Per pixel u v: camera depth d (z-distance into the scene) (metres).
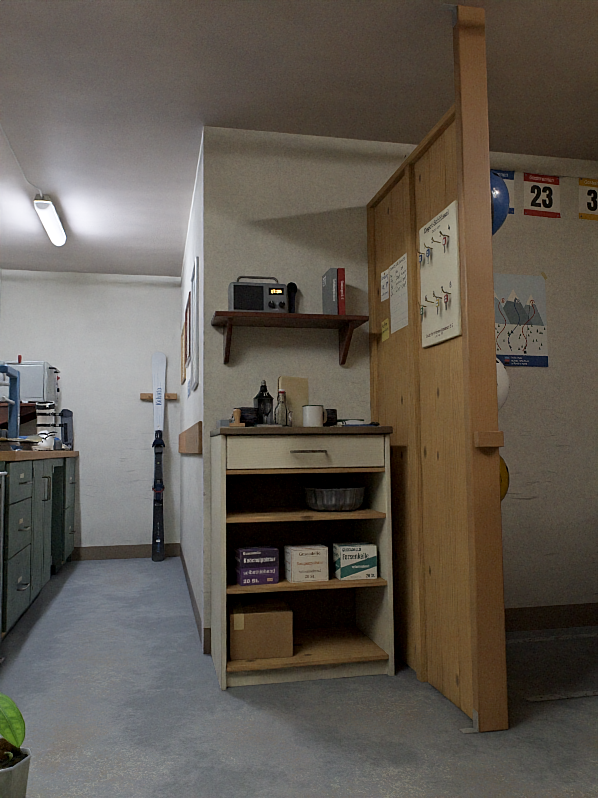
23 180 3.615
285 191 3.083
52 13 2.240
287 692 2.391
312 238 3.093
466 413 2.130
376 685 2.452
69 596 4.012
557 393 3.292
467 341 2.128
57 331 5.421
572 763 1.834
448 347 2.319
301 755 1.898
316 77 2.642
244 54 2.483
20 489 3.167
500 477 2.263
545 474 3.245
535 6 2.230
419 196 2.581
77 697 2.364
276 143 3.092
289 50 2.461
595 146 3.276
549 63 2.562
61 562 4.720
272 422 2.734
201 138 3.149
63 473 4.793
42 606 3.760
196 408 3.421
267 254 3.042
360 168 3.169
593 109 2.916
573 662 2.690
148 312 5.583
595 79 2.677
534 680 2.488
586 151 3.331
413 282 2.596
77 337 5.449
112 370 5.486
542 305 3.311
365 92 2.757
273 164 3.081
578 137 3.179
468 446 2.115
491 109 2.907
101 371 5.468
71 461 5.098
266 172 3.071
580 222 3.394
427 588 2.485
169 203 3.974
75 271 5.454
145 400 5.523
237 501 2.914
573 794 1.670
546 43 2.435
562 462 3.269
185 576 4.523
